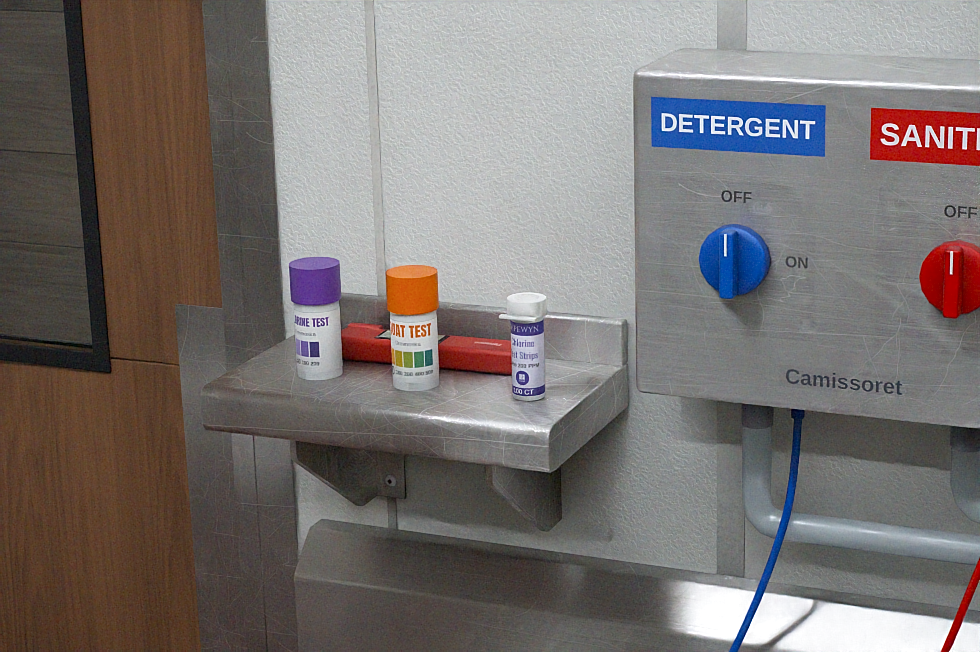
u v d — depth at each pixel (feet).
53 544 6.807
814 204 4.571
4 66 10.985
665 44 4.957
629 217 5.115
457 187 5.283
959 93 4.377
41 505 6.783
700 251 4.671
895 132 4.453
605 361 5.200
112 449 6.602
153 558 6.655
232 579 6.545
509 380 5.108
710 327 4.750
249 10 5.372
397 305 4.994
